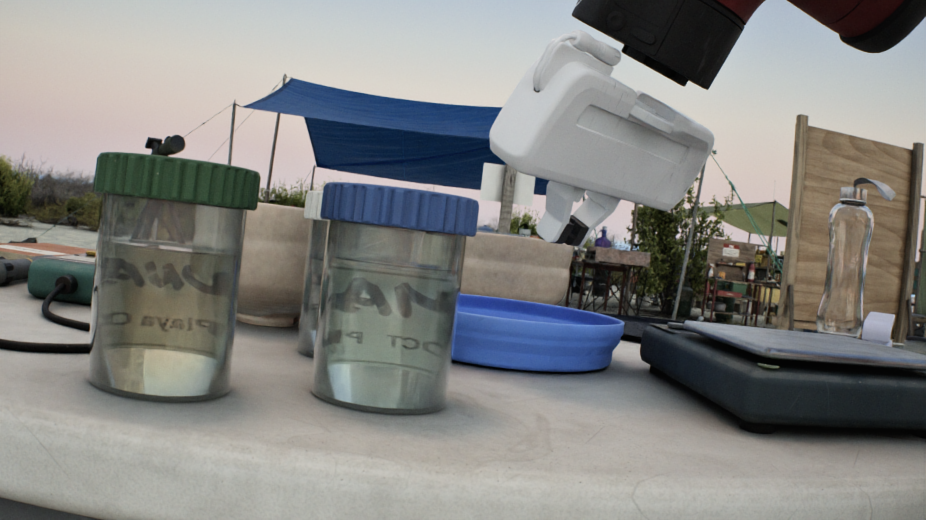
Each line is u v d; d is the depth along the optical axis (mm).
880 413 339
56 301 495
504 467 258
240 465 240
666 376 512
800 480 267
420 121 10046
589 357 486
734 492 259
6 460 230
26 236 11949
